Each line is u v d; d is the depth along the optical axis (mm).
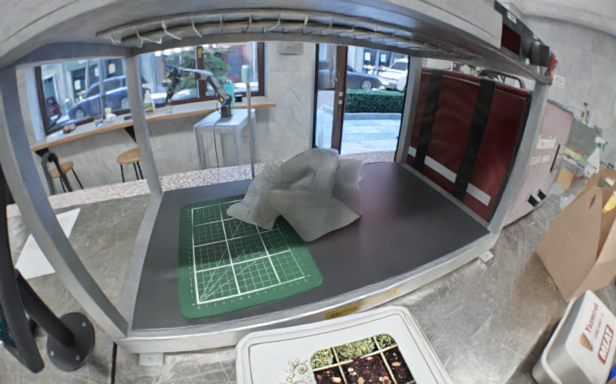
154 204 411
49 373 113
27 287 123
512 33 146
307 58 2056
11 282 78
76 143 1614
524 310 243
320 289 268
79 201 467
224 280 269
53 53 108
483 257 354
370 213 406
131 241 372
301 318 241
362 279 282
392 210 415
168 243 319
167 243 318
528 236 397
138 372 178
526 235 401
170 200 419
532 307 243
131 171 1982
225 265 290
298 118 2329
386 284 278
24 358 61
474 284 309
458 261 323
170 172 2143
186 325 210
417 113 577
